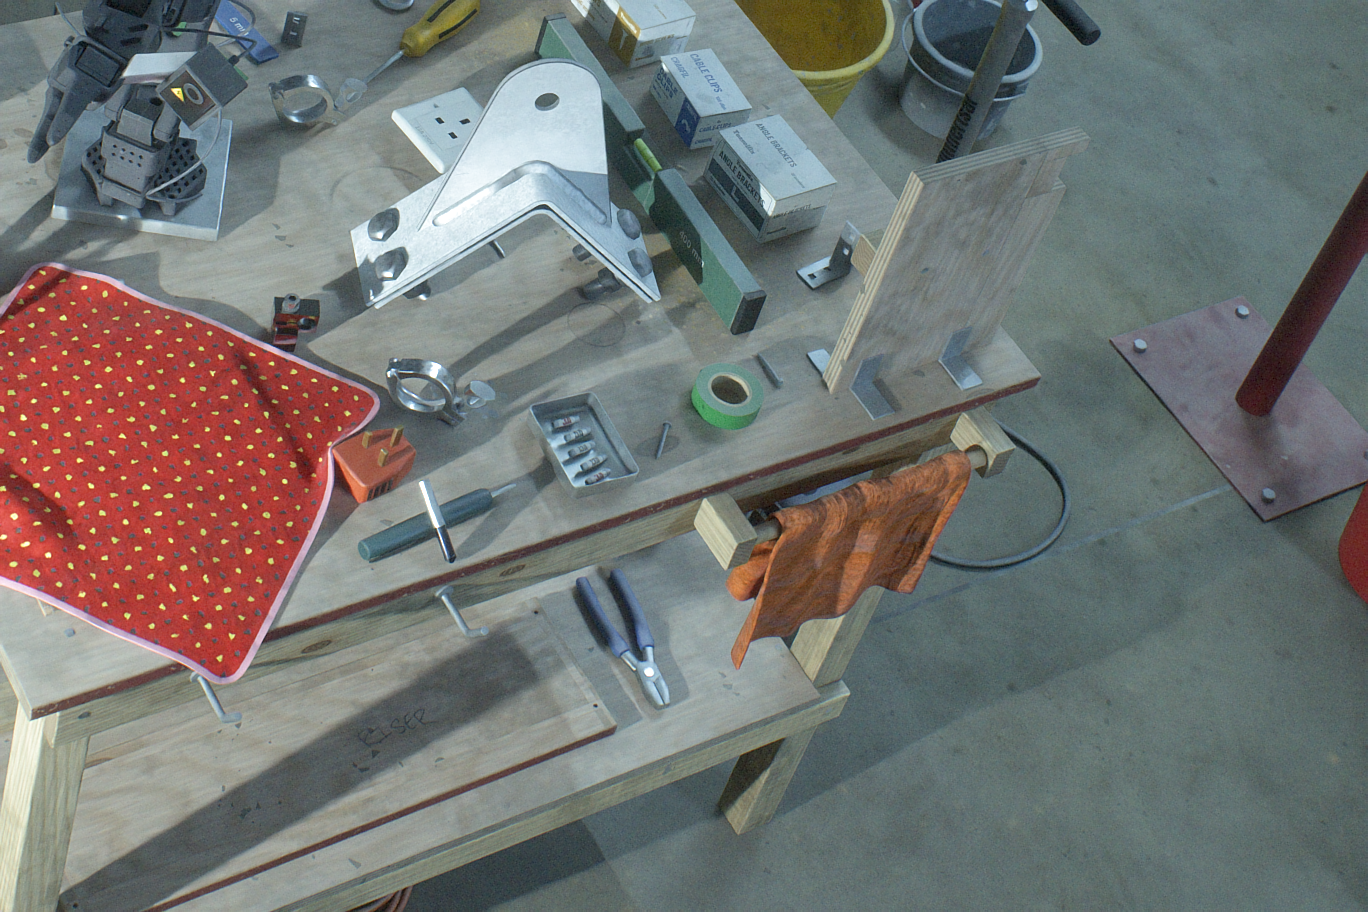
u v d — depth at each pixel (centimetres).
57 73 206.4
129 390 224.2
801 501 323.0
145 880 244.4
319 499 220.0
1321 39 442.5
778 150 258.3
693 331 245.8
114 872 244.3
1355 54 441.6
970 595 334.7
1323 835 319.4
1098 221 394.5
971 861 305.0
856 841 303.4
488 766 262.1
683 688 276.8
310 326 231.6
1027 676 327.1
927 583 334.5
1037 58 395.8
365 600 214.9
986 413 251.6
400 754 260.8
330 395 229.5
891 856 302.9
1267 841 316.8
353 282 240.5
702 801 302.6
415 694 266.4
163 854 246.8
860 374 243.8
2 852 224.5
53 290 231.1
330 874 251.3
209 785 253.3
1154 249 392.7
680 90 264.4
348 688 265.1
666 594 285.5
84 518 213.4
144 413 222.8
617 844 295.8
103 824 247.7
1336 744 330.4
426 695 266.7
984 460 249.2
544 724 267.3
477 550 221.0
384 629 222.2
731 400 240.4
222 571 212.9
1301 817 320.7
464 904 285.8
